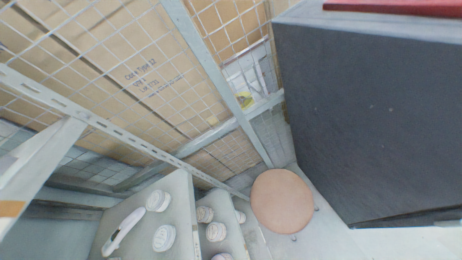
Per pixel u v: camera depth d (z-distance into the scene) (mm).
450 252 664
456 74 131
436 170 195
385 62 177
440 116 159
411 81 165
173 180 532
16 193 170
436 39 131
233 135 938
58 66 426
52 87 454
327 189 740
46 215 448
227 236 651
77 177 533
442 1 138
